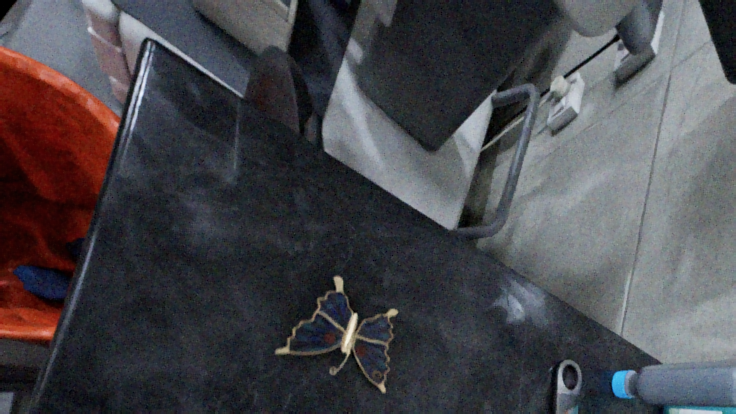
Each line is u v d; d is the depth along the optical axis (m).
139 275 0.152
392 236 0.216
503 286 0.272
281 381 0.184
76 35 0.562
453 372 0.249
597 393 0.355
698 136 0.609
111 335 0.148
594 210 0.759
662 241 0.617
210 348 0.166
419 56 0.522
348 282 0.202
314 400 0.195
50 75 0.429
